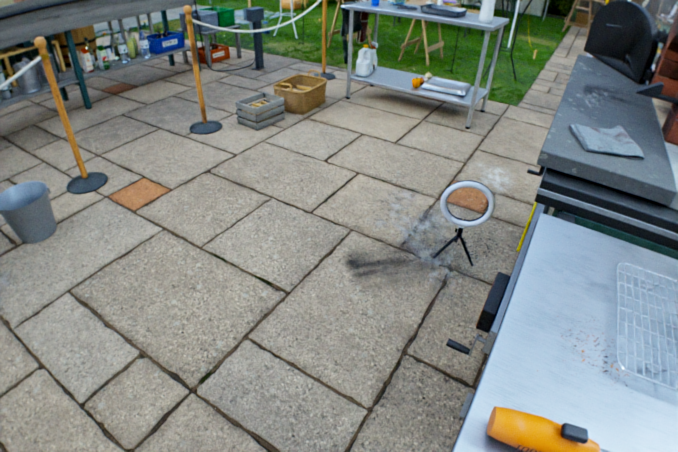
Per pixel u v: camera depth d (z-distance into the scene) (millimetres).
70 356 1516
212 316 1727
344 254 2088
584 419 460
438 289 1909
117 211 2329
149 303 1769
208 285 1875
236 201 2455
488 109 3932
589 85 1361
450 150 3138
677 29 1157
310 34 6503
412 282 1940
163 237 2149
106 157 2877
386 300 1839
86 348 1553
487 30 2988
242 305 1784
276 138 3205
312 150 3054
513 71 4779
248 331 1675
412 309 1801
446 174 2822
